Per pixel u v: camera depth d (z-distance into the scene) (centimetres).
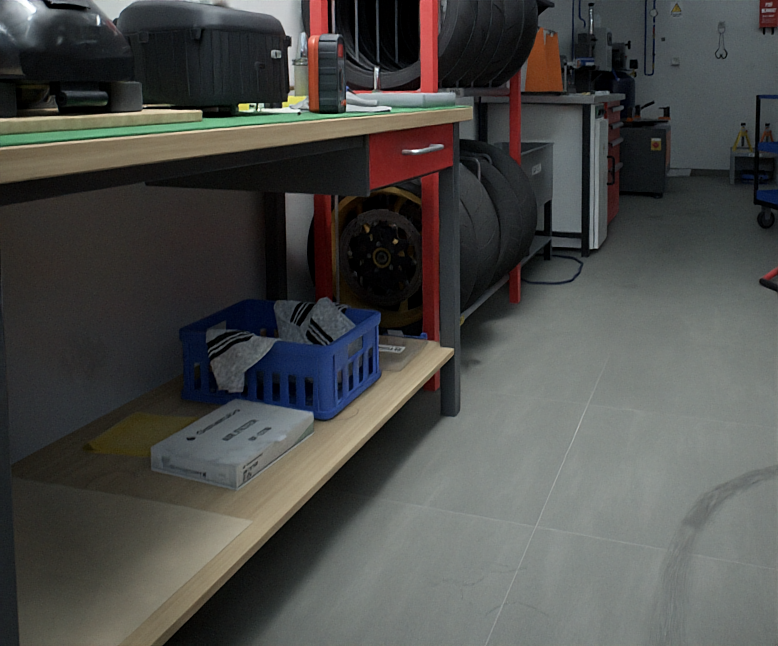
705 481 167.3
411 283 221.8
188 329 165.7
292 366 155.7
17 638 74.9
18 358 141.5
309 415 147.8
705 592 130.7
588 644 118.5
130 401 164.4
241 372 154.8
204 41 119.8
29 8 84.9
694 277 345.4
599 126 386.8
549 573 135.7
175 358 182.5
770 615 125.0
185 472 132.2
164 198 177.8
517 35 260.9
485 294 274.4
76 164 77.1
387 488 164.1
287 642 118.7
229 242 201.7
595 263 372.2
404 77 218.1
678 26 727.0
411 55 281.7
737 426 194.4
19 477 132.5
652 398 211.7
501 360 240.7
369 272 240.5
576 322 279.4
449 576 134.8
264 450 134.9
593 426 194.2
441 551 142.0
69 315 152.4
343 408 161.0
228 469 128.6
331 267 226.7
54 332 149.1
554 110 392.3
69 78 88.2
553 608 126.6
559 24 599.3
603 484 166.0
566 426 194.2
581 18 665.4
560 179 394.0
